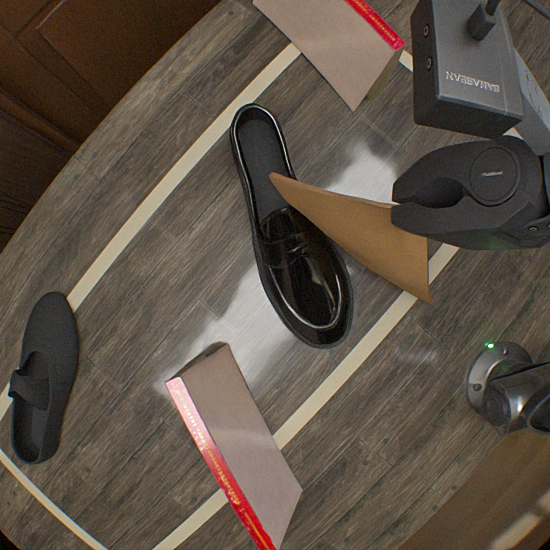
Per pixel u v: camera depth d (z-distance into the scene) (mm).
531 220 281
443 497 563
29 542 560
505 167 275
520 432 1321
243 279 574
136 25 704
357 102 557
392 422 567
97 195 579
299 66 584
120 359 571
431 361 570
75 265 576
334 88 577
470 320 572
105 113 850
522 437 1320
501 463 1317
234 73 584
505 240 314
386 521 562
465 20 183
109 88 789
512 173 270
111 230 577
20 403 537
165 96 583
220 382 506
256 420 544
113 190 579
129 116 582
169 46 849
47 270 576
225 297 574
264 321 573
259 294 574
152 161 580
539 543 1298
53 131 637
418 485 564
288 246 498
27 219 578
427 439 566
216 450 428
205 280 574
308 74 583
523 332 571
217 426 452
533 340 570
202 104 582
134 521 563
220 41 586
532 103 202
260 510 441
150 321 573
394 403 568
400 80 583
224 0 588
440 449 566
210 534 562
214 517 563
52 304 551
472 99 178
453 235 318
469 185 297
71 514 563
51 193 579
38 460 504
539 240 316
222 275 575
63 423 568
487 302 572
